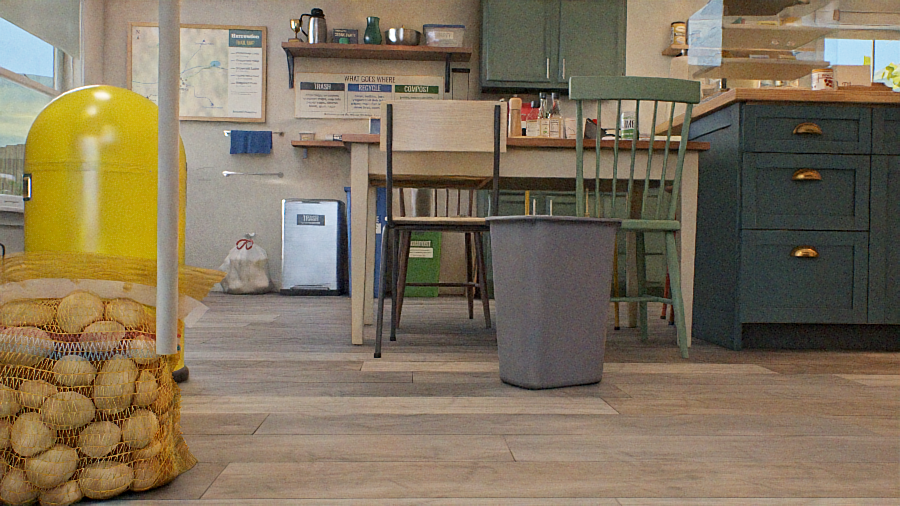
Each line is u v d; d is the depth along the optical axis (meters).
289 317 3.658
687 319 2.763
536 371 1.907
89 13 5.169
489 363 2.337
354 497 1.091
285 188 5.494
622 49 5.291
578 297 1.952
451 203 5.562
